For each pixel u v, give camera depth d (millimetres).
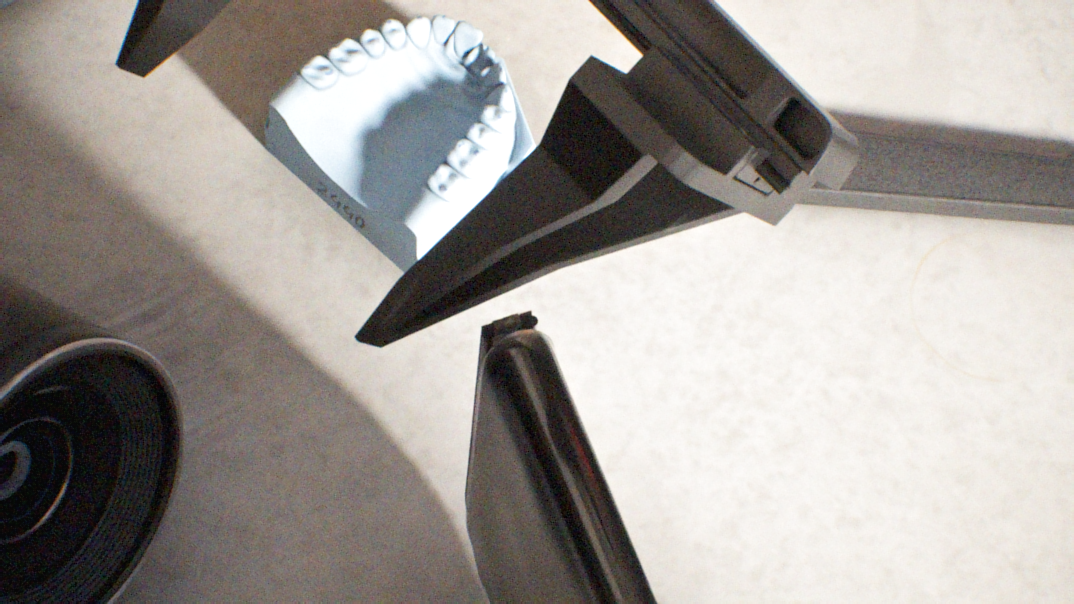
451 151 780
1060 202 806
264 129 806
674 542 765
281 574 757
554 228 570
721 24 571
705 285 801
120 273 795
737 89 568
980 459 780
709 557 764
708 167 545
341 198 797
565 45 835
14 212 803
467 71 799
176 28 624
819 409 785
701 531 767
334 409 779
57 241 799
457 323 792
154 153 813
